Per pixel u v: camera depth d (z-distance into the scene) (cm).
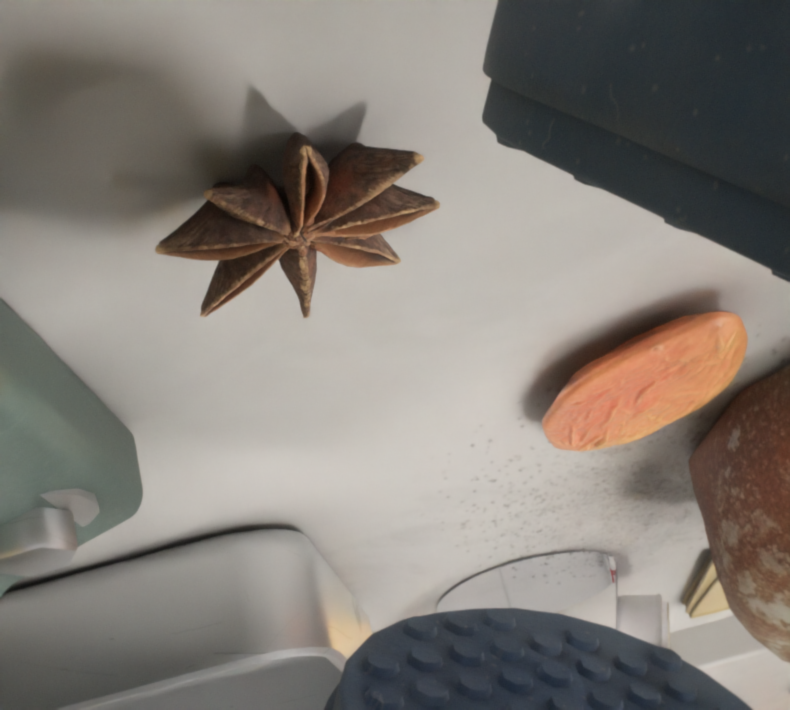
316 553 25.3
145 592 24.1
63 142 13.1
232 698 31.7
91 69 12.3
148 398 18.9
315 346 18.6
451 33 13.0
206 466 21.7
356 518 26.0
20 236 14.5
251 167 14.0
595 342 20.8
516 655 11.2
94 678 23.7
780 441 22.9
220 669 23.5
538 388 22.0
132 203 14.4
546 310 19.3
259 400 19.9
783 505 22.8
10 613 24.3
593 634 11.8
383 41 12.9
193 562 24.2
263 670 31.8
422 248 16.8
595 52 7.5
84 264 15.3
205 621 23.8
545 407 22.9
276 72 12.9
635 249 18.2
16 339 15.2
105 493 17.8
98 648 23.9
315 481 23.6
